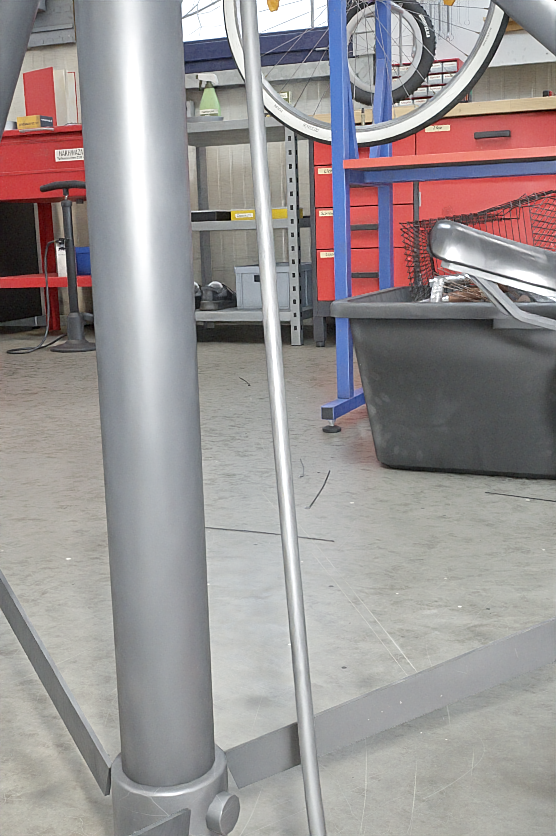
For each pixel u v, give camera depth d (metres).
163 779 0.480
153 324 0.441
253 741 0.523
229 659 1.024
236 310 3.890
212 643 1.065
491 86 4.078
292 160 3.618
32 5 0.545
